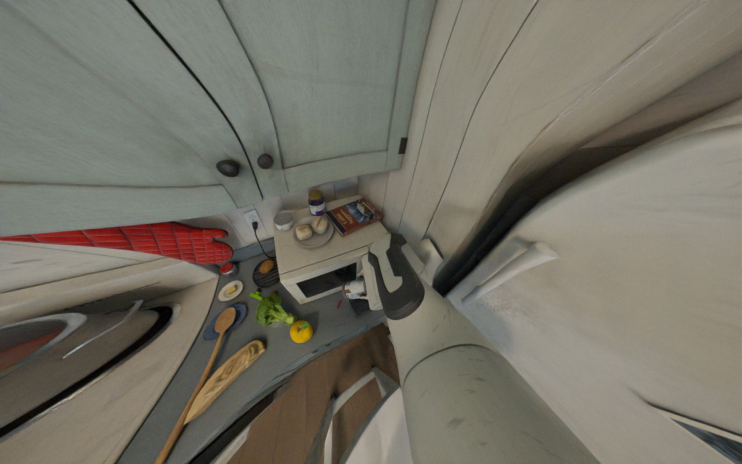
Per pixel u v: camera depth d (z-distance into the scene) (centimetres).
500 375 9.3
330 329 59.4
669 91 46.9
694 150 15.2
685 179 15.5
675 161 15.5
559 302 22.4
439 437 8.2
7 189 22.5
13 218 24.0
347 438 89.4
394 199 64.8
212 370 47.5
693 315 17.7
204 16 19.0
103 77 19.4
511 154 24.4
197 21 19.0
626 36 18.1
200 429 42.4
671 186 15.8
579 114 24.0
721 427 20.2
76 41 18.5
